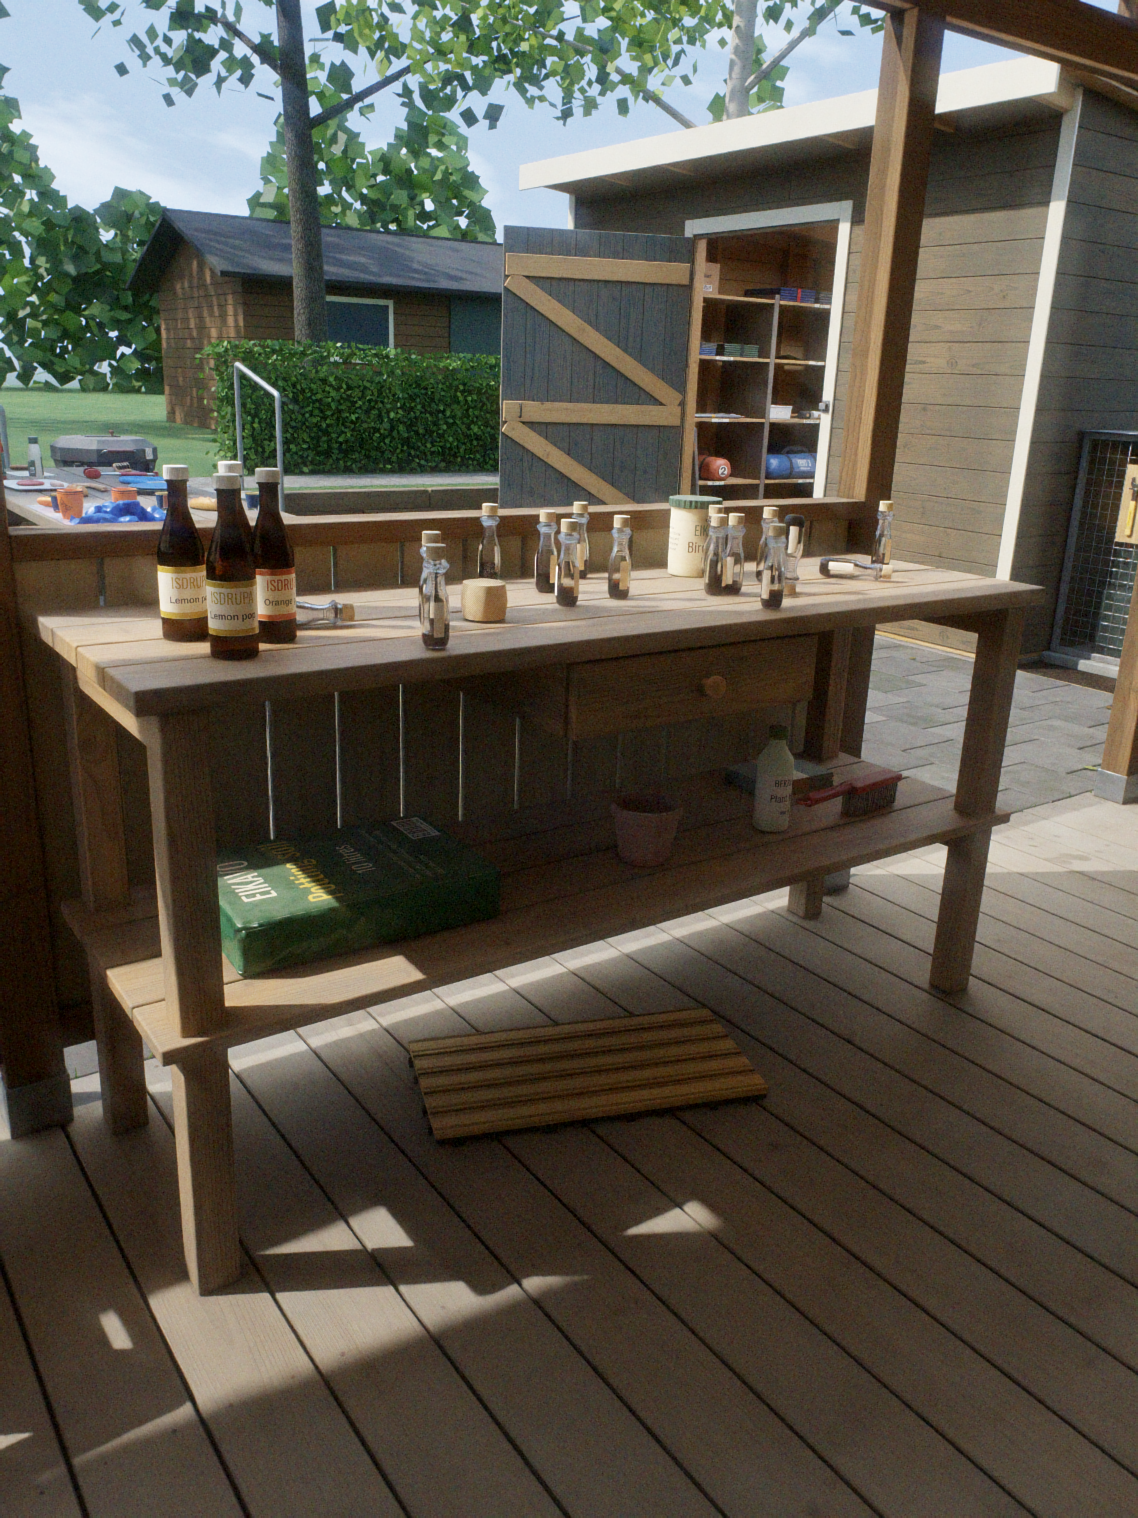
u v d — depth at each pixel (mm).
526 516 2180
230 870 1792
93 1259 1680
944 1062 2253
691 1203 1842
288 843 1901
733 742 2701
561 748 2418
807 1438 1438
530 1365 1529
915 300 5634
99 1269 1662
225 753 2004
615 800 2100
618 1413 1463
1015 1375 1542
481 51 9406
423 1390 1485
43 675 1802
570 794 2467
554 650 1649
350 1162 1907
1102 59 2762
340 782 2151
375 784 2189
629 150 6639
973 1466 1408
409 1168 1898
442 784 2274
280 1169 1884
